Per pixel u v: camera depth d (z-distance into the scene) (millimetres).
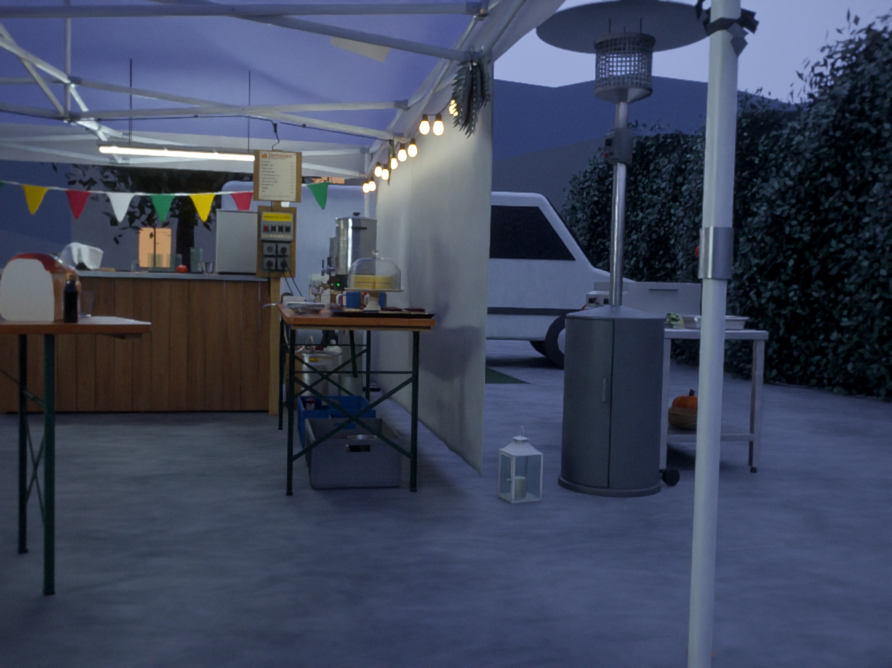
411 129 5305
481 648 2095
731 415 6322
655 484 3780
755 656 2090
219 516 3217
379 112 5944
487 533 3084
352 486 3701
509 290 9539
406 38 4248
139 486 3653
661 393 3800
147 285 5607
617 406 3670
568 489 3795
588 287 9545
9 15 3068
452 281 4161
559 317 9538
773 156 8680
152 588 2446
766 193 8763
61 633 2120
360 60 4826
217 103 5073
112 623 2190
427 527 3141
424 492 3677
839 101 7994
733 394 7668
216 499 3467
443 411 4331
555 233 9506
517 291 9541
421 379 4930
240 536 2970
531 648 2103
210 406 5735
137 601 2344
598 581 2602
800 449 4983
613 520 3303
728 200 1637
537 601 2422
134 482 3723
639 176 12244
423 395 4853
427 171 4857
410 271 5351
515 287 9538
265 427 5233
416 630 2195
